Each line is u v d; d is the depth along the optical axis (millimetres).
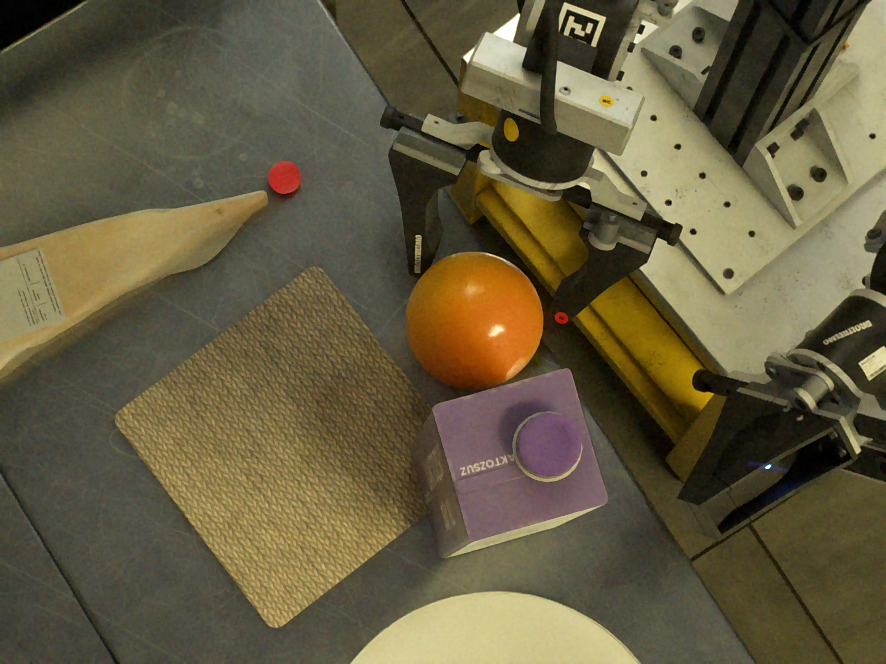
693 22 1896
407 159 1343
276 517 1397
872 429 1222
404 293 1429
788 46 1636
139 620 1388
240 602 1391
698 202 1872
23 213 1436
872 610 2293
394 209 1440
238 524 1396
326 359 1416
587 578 1396
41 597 1390
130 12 1463
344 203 1440
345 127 1450
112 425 1411
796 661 2282
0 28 1516
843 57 1892
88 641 1385
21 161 1443
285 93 1453
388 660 1368
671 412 2190
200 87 1454
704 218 1870
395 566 1396
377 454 1405
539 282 2354
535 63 1208
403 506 1399
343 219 1438
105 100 1451
